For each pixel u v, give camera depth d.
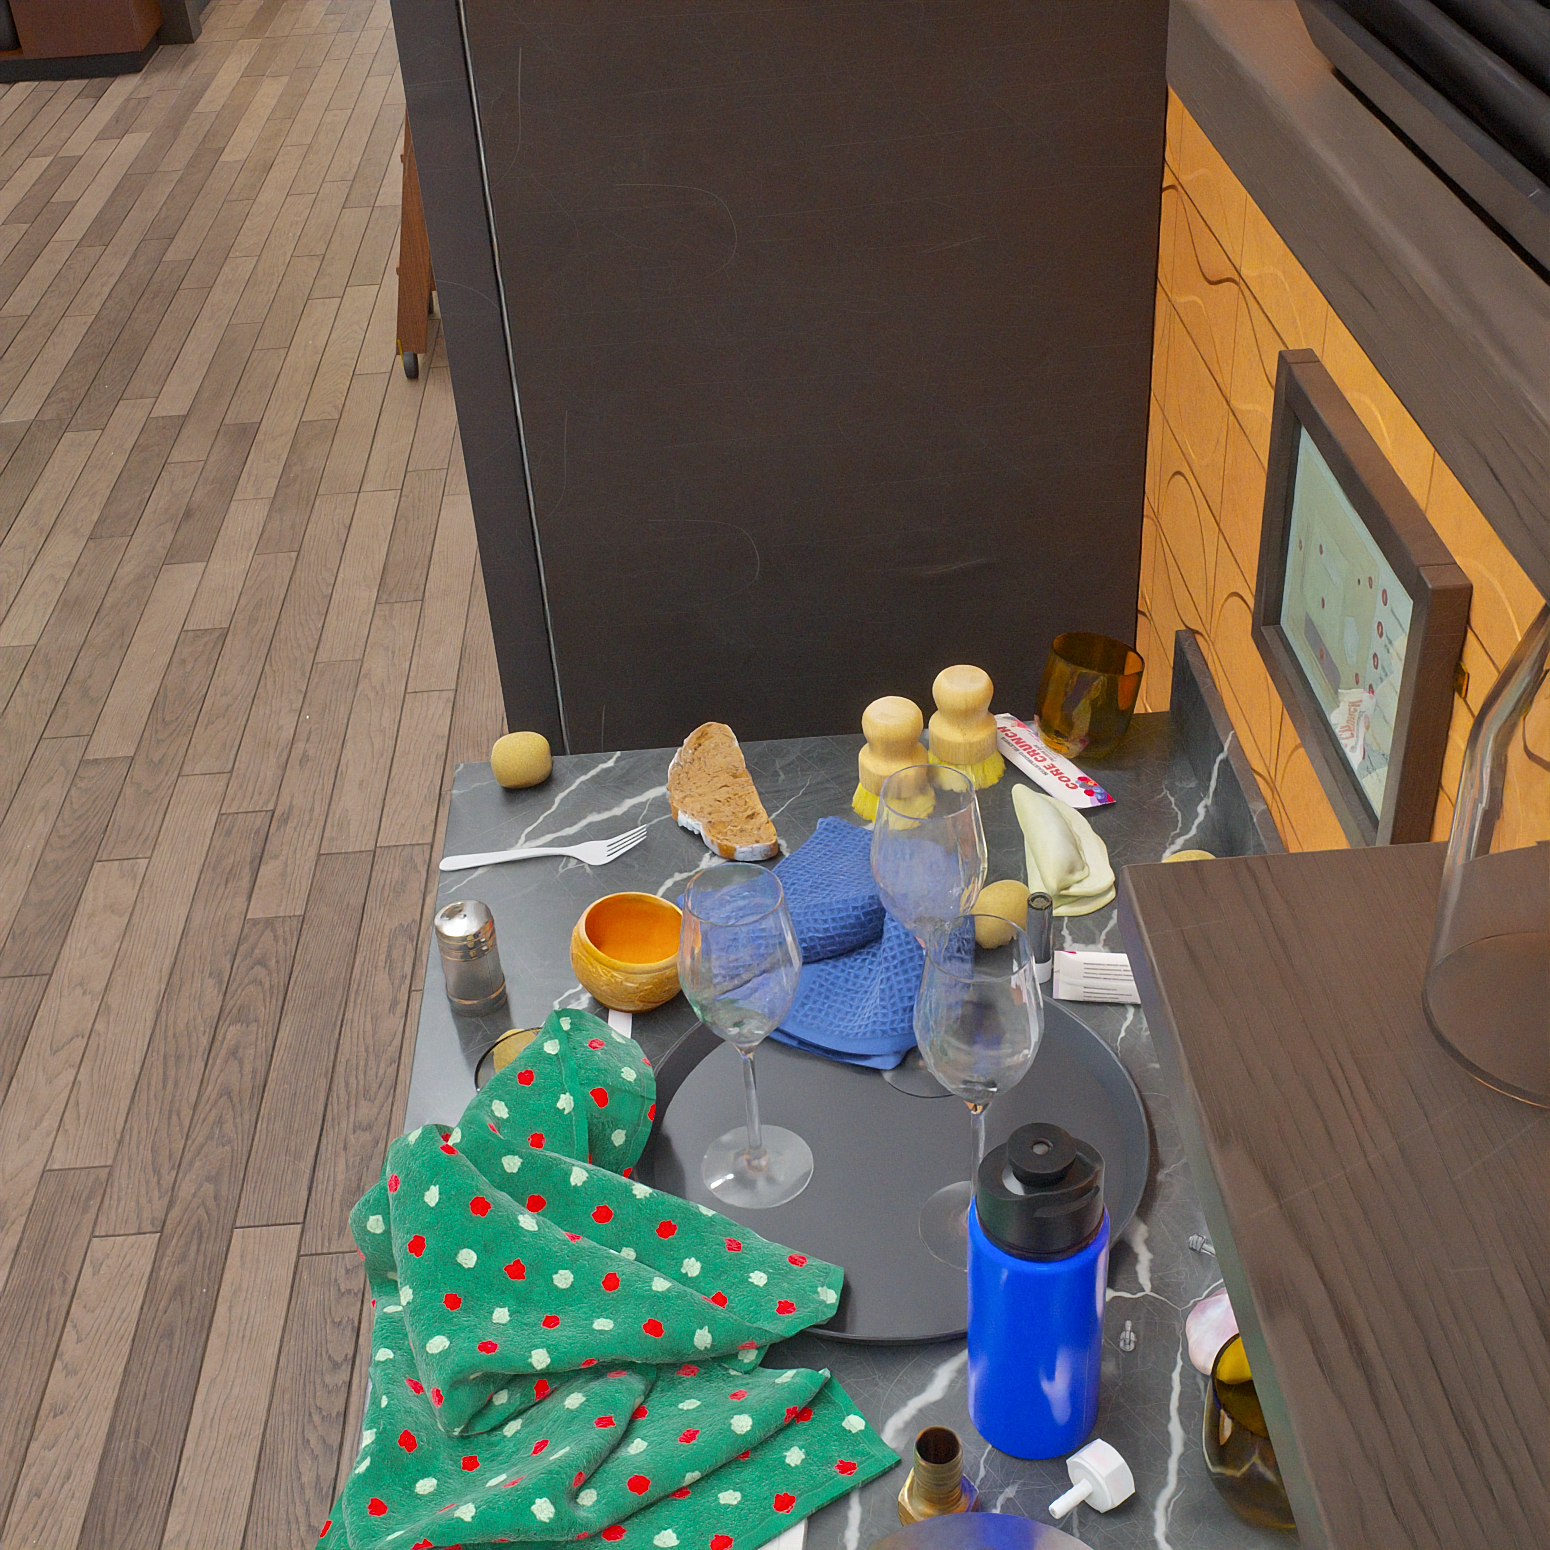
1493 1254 0.546
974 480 1.746
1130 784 1.574
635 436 1.705
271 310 4.910
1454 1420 0.503
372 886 2.983
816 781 1.602
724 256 1.616
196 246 5.319
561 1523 1.016
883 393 1.694
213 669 3.524
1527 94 0.325
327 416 4.377
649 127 1.552
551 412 1.689
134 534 3.967
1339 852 0.694
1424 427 0.354
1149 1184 1.230
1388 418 1.093
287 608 3.687
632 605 1.803
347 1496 1.046
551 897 1.498
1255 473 1.384
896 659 1.851
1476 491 0.332
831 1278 1.155
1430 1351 0.521
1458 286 0.344
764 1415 1.072
